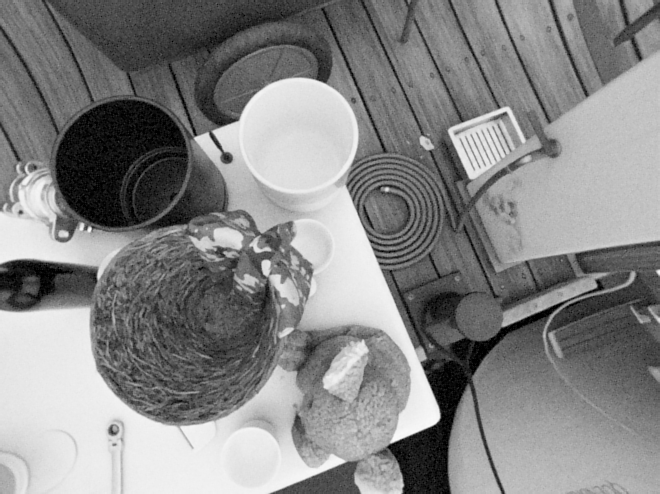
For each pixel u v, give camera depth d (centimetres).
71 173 38.6
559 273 111.3
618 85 57.5
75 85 116.7
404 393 43.1
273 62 87.8
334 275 50.8
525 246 93.2
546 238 84.0
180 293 47.3
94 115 37.9
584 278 103.8
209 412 34.6
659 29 119.0
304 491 203.1
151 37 77.1
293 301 35.1
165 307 45.0
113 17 70.2
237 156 52.5
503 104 117.0
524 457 144.3
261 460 46.9
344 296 50.5
